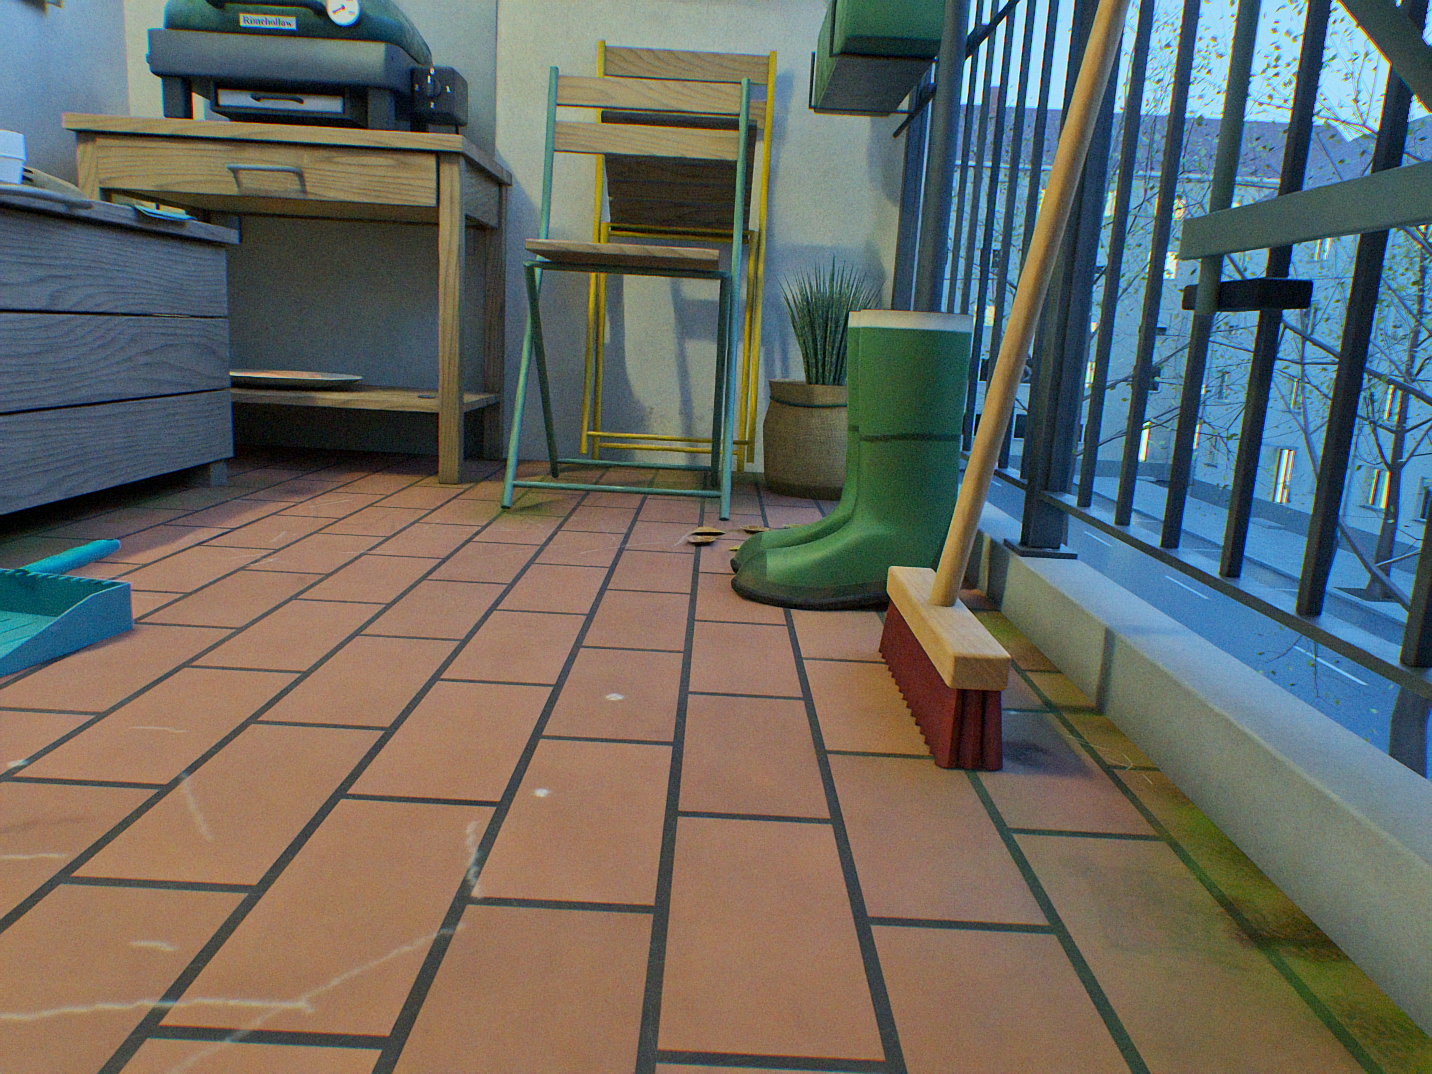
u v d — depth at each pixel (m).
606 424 2.445
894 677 1.004
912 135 2.259
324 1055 0.454
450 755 0.773
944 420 1.206
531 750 0.791
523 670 0.971
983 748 0.802
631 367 2.418
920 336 1.172
